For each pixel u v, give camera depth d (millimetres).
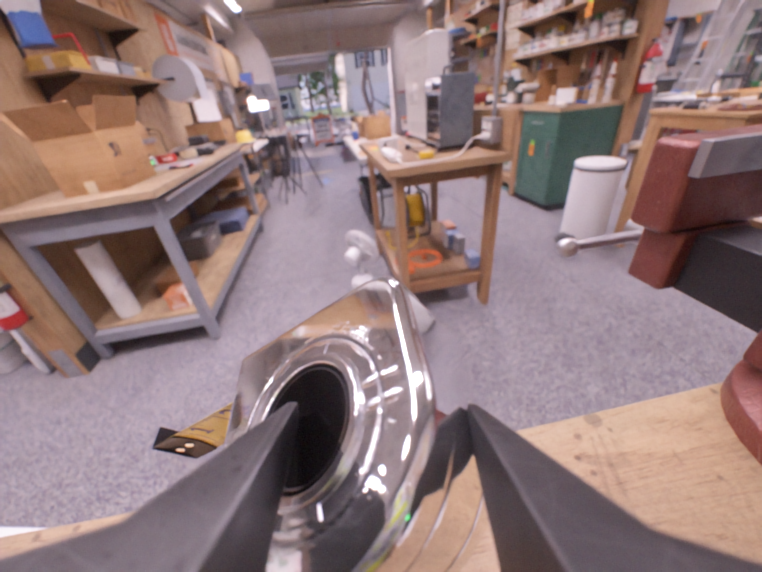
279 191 4998
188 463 1207
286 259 2735
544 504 50
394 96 7607
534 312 1757
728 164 229
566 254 329
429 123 1662
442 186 4194
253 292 2301
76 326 1669
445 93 1436
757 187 255
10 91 1528
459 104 1470
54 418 1470
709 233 265
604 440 229
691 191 247
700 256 272
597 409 1212
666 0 2213
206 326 1798
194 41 4232
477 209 3286
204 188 2012
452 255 1980
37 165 1620
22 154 1545
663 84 4256
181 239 2310
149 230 2523
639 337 1507
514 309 1800
